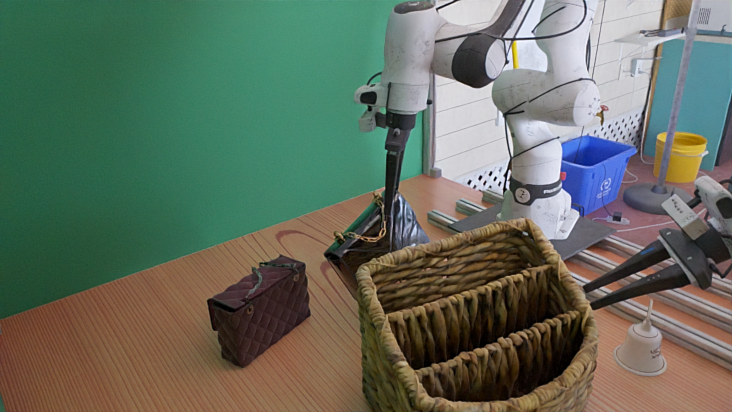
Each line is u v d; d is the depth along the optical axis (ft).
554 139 4.382
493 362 2.872
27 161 3.867
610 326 3.748
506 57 3.305
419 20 3.156
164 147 4.401
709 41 12.556
